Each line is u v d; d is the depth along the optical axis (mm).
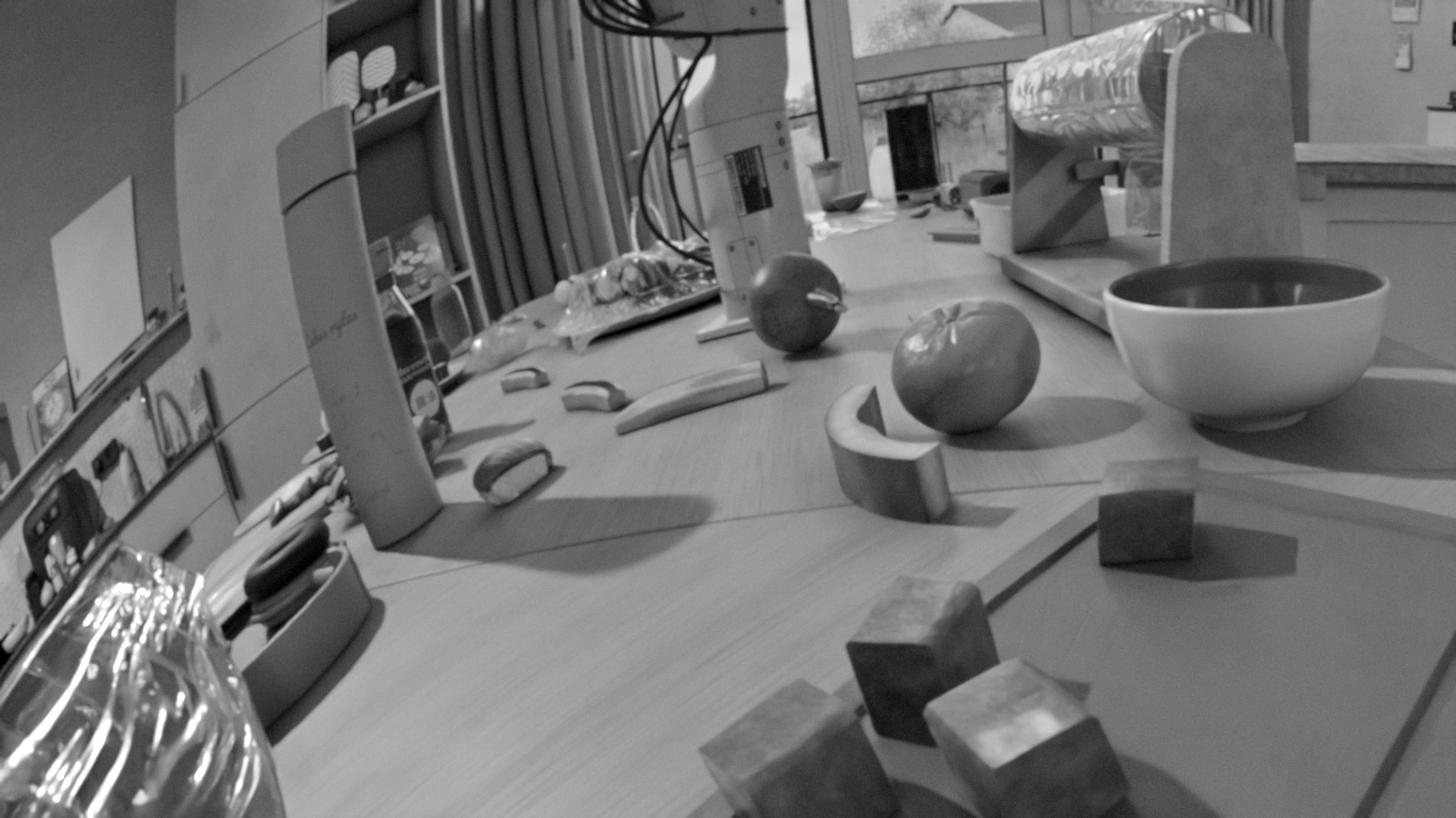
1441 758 189
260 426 1132
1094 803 171
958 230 916
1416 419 375
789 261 484
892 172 1443
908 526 297
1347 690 207
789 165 581
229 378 959
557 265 2080
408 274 1547
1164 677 211
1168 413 381
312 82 782
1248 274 392
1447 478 324
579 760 196
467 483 401
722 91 495
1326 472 329
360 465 301
